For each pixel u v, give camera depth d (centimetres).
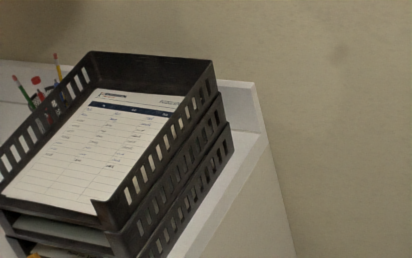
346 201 160.3
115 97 149.7
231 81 152.2
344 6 132.6
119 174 132.4
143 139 138.1
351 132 148.7
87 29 162.2
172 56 156.6
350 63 139.1
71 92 172.1
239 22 144.2
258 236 158.7
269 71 148.2
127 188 129.3
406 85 136.9
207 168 143.7
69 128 145.6
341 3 132.5
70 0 159.2
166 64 146.6
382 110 142.4
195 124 138.8
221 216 144.7
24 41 172.9
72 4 159.7
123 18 156.0
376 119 144.2
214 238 143.3
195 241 137.7
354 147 150.6
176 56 156.1
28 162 141.3
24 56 176.0
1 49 177.9
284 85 148.7
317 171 158.7
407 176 149.3
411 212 154.5
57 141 143.4
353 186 157.0
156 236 131.4
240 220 151.3
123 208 122.9
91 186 131.7
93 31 161.8
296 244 175.2
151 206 129.4
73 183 133.4
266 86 150.8
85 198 129.8
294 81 147.1
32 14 166.5
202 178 142.4
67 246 131.9
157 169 130.0
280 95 150.6
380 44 134.1
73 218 126.3
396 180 151.1
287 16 138.8
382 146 147.5
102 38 161.9
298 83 147.0
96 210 121.6
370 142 148.2
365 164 152.0
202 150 141.6
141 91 150.3
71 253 140.5
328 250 171.8
